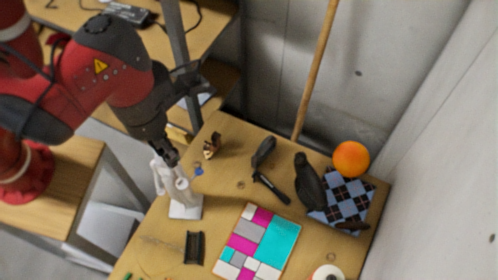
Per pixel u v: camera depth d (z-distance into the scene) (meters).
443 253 0.464
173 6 0.895
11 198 0.905
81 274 1.640
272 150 1.066
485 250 0.355
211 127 1.088
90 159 0.998
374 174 1.594
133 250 0.899
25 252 1.647
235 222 0.963
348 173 0.995
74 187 0.954
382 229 0.925
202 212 0.966
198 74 0.621
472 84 0.652
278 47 1.455
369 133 1.682
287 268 0.920
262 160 1.038
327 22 1.114
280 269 0.914
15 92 0.368
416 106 1.221
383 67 1.313
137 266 0.881
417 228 0.631
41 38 1.647
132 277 0.867
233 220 0.965
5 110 0.364
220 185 1.007
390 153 1.379
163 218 0.947
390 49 1.229
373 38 1.221
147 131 0.584
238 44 1.519
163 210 0.957
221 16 1.281
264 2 1.283
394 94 1.404
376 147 1.751
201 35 1.230
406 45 1.186
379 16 1.136
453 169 0.573
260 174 1.016
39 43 0.753
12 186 0.875
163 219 0.946
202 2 1.309
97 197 1.832
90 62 0.413
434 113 0.891
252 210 0.979
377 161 1.692
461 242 0.423
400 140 1.267
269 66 1.579
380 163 1.551
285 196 0.996
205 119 1.515
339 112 1.647
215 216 0.965
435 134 0.793
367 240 0.974
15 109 0.366
